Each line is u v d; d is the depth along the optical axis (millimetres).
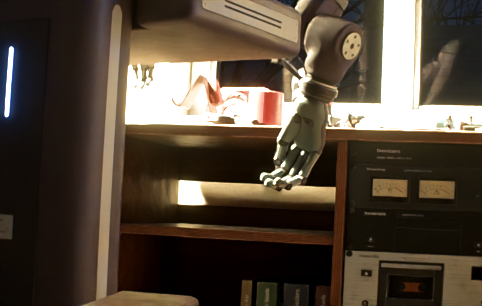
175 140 2205
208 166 2483
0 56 1272
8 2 1276
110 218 1246
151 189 2312
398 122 2368
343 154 1950
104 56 1231
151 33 1336
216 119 2095
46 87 1228
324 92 1567
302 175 1617
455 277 1888
